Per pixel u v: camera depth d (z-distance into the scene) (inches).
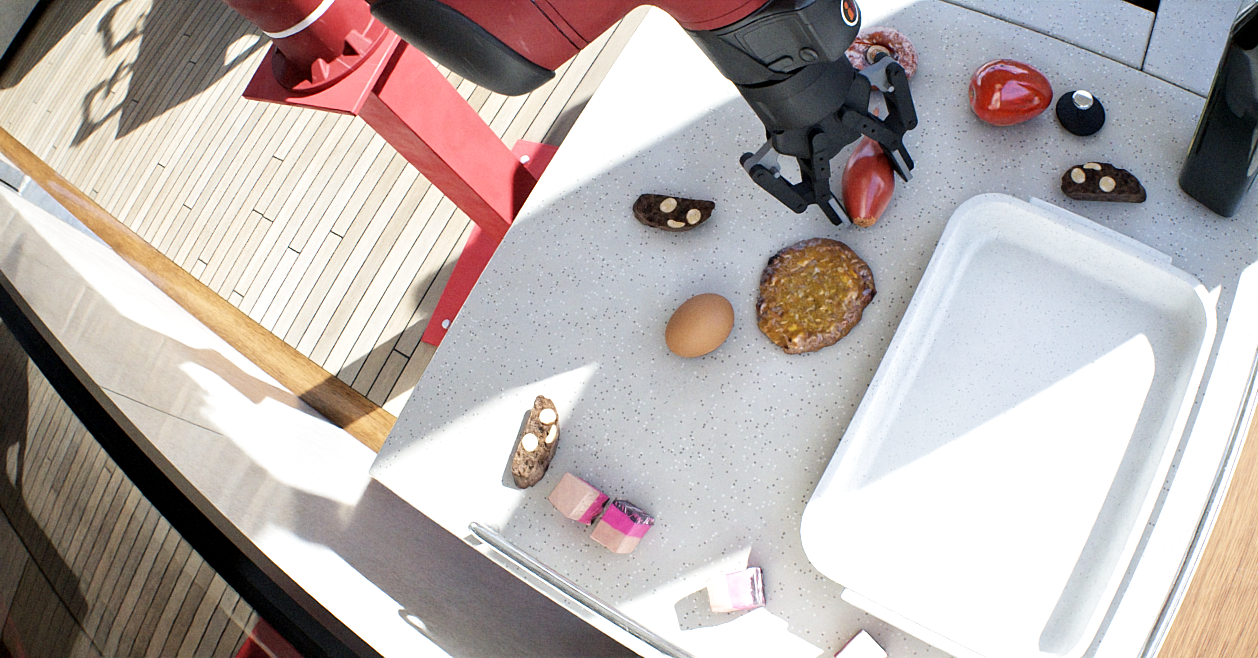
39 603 58.35
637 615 25.33
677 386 27.30
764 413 26.13
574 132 31.80
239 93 96.09
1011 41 27.35
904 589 22.79
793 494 25.05
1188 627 22.98
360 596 30.62
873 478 24.21
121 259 92.87
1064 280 24.08
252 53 98.09
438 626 32.79
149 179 97.38
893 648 22.66
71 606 34.49
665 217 28.76
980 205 24.38
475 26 17.84
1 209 62.59
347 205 82.99
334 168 85.41
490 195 57.30
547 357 29.10
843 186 26.27
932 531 23.16
